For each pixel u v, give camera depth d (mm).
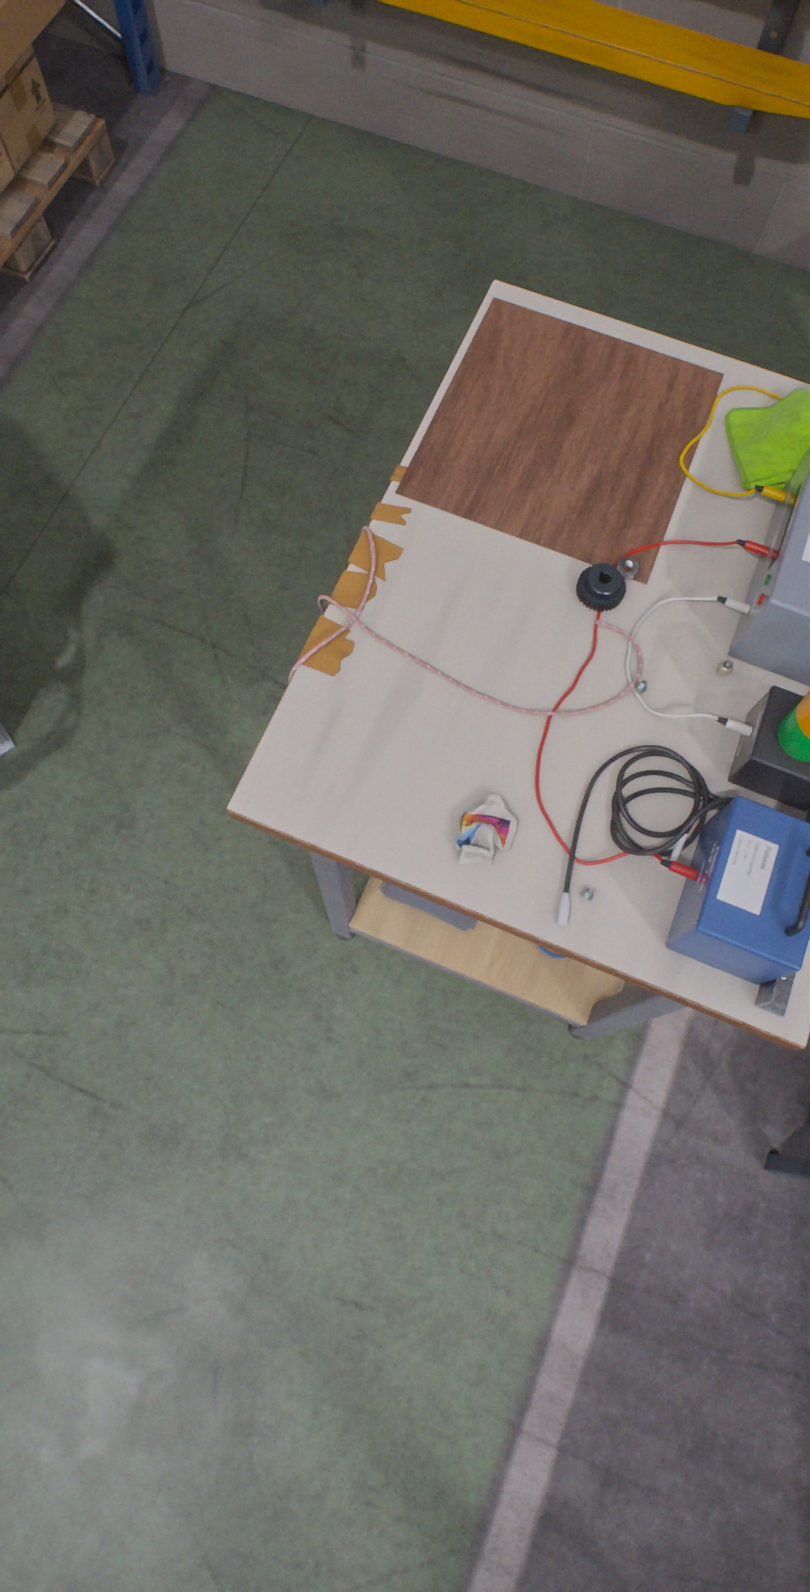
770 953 806
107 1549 1452
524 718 985
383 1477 1492
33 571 2042
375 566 1042
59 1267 1585
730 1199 1642
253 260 2360
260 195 2437
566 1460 1505
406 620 1022
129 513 2097
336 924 1652
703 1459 1508
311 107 2527
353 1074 1702
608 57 1947
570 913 916
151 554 2062
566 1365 1550
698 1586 1450
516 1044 1725
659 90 2143
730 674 1007
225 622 2008
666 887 927
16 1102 1673
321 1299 1577
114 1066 1698
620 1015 1360
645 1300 1586
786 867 832
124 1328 1556
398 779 960
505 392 1128
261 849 1841
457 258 2375
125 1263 1589
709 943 833
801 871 831
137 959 1764
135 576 2042
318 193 2443
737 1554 1466
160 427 2178
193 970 1759
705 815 943
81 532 2078
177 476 2133
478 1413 1525
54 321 2281
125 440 2164
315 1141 1662
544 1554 1461
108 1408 1516
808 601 902
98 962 1760
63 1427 1506
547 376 1138
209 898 1806
